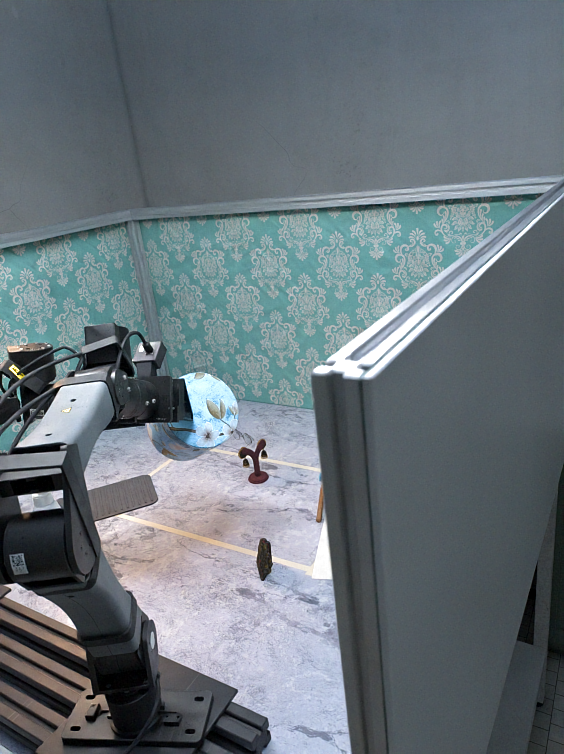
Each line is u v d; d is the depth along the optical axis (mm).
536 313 745
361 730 400
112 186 2266
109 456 1608
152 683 729
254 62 1975
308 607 992
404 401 336
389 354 319
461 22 1638
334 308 1573
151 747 735
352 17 1772
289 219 1541
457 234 1336
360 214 1436
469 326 451
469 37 1642
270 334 1715
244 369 1817
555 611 1716
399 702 383
